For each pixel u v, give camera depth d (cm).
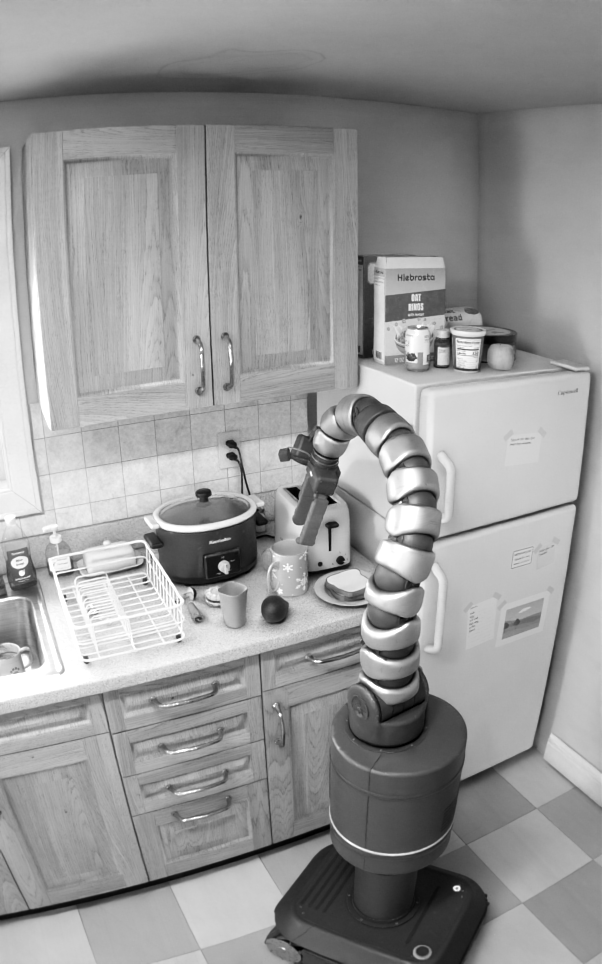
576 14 92.8
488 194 226.2
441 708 151.1
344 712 150.9
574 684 228.5
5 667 171.9
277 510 207.8
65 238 148.8
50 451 193.8
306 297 180.4
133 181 151.3
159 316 165.0
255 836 195.7
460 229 231.9
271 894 192.1
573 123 184.4
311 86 177.7
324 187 173.0
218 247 165.7
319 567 197.6
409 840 139.4
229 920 181.9
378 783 133.7
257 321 176.6
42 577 196.2
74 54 120.0
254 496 204.3
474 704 213.7
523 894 186.6
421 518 130.6
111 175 148.6
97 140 144.1
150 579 190.7
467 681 208.1
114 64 134.2
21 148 163.6
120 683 154.9
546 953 163.9
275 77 163.4
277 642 171.0
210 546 188.2
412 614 132.1
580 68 132.6
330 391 213.5
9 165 162.2
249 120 188.7
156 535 193.2
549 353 216.9
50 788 159.0
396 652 134.5
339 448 162.0
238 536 192.0
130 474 207.1
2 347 178.1
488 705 217.3
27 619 186.5
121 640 167.7
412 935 156.5
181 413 208.5
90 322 157.9
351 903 167.4
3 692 145.6
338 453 162.9
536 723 234.7
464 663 204.5
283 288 176.8
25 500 194.1
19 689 147.1
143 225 156.0
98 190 148.4
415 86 174.7
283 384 185.3
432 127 214.7
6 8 83.2
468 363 184.1
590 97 166.1
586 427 208.1
